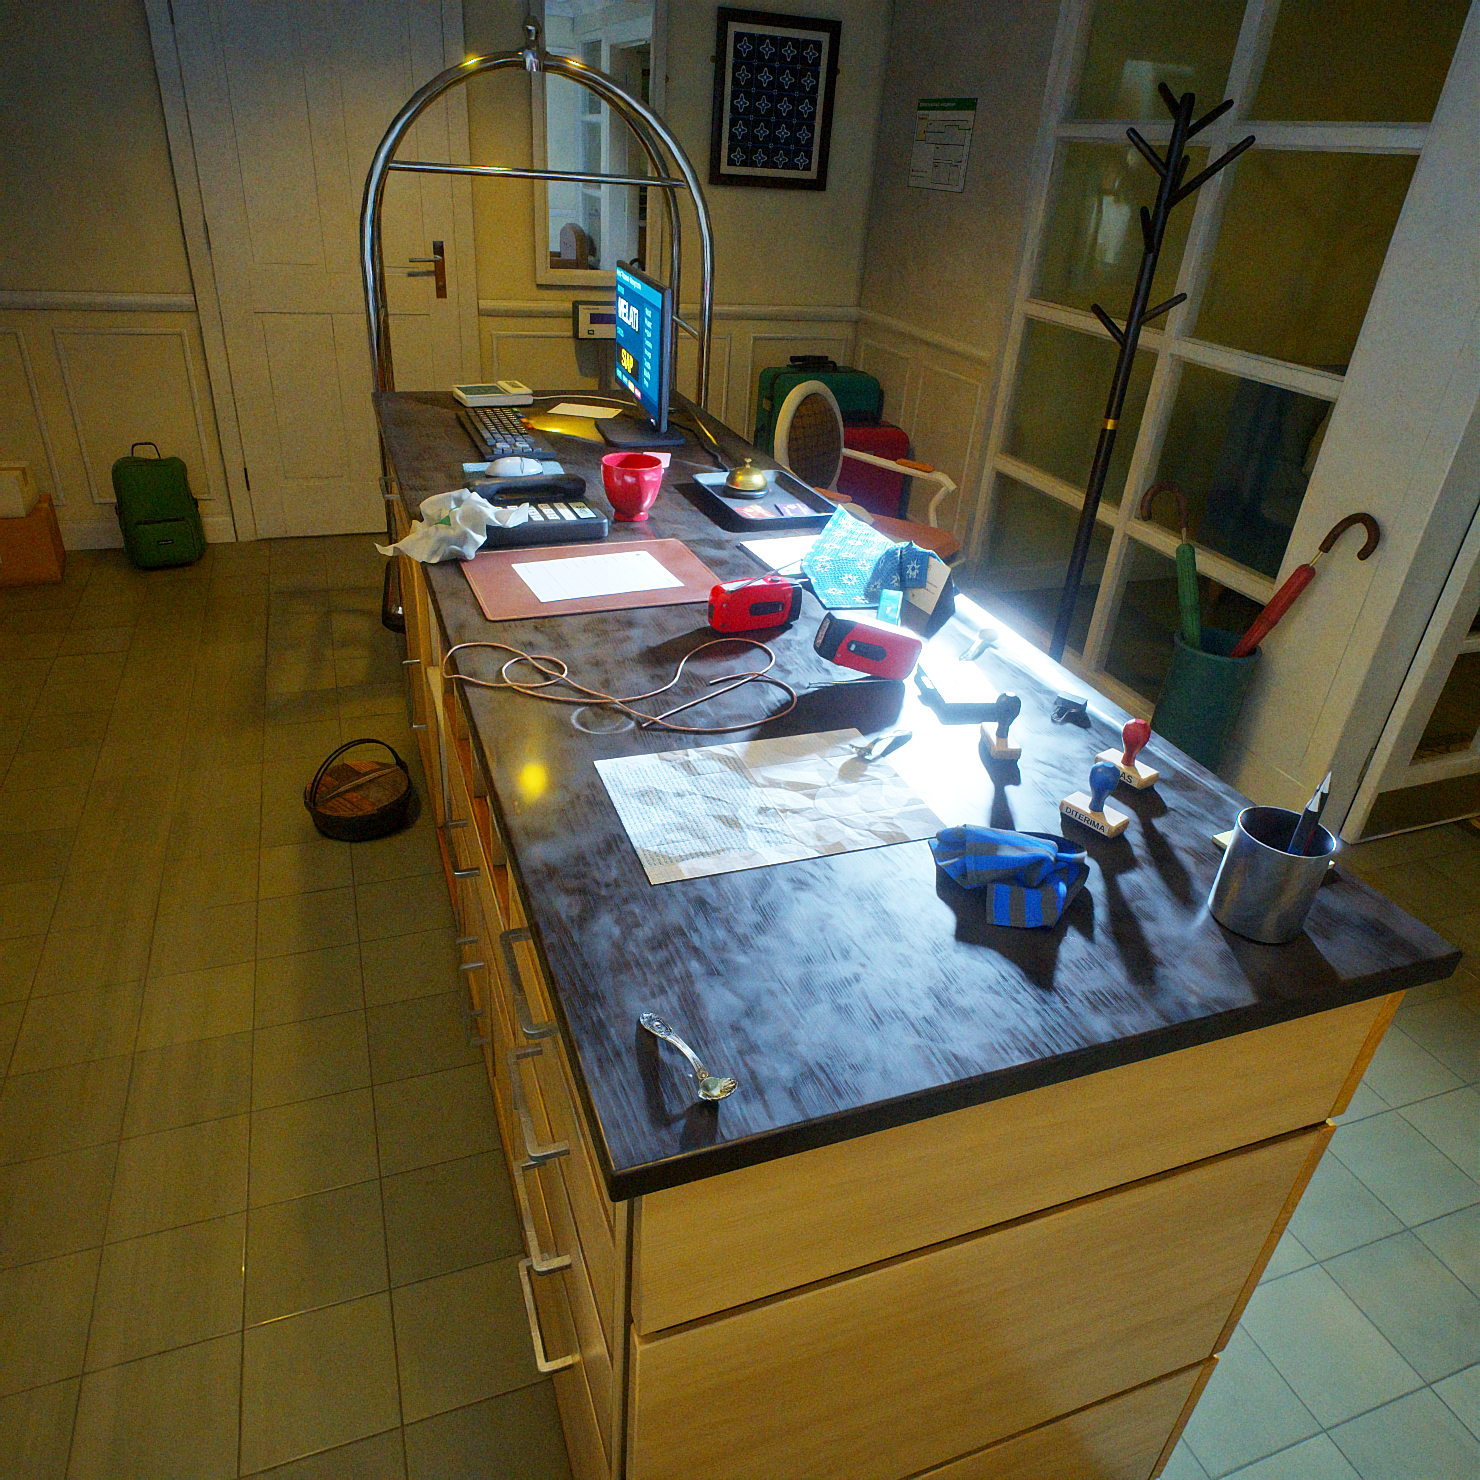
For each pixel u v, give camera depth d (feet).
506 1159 5.460
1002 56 11.519
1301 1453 4.700
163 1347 4.787
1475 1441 4.793
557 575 4.920
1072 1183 2.882
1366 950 2.894
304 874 7.820
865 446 13.828
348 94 11.849
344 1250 5.251
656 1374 2.624
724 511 5.974
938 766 3.622
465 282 13.173
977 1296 3.010
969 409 12.881
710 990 2.595
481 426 7.040
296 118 11.792
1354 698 8.329
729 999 2.572
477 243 13.050
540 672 4.056
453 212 12.780
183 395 12.750
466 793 5.158
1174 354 9.865
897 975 2.686
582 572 4.973
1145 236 8.567
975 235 12.356
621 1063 2.373
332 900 7.582
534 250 13.310
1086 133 10.602
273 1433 4.505
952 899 2.976
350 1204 5.475
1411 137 7.541
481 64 8.515
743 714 3.862
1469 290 7.130
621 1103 2.275
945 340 13.132
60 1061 6.165
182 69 11.243
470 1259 5.252
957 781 3.543
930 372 13.604
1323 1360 5.078
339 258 12.585
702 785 3.413
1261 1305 5.306
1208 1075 2.853
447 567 4.952
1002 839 3.063
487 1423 4.593
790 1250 2.562
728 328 14.635
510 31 12.113
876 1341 2.933
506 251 13.205
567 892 2.894
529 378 14.042
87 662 10.531
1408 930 2.985
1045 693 4.177
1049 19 10.754
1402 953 2.893
